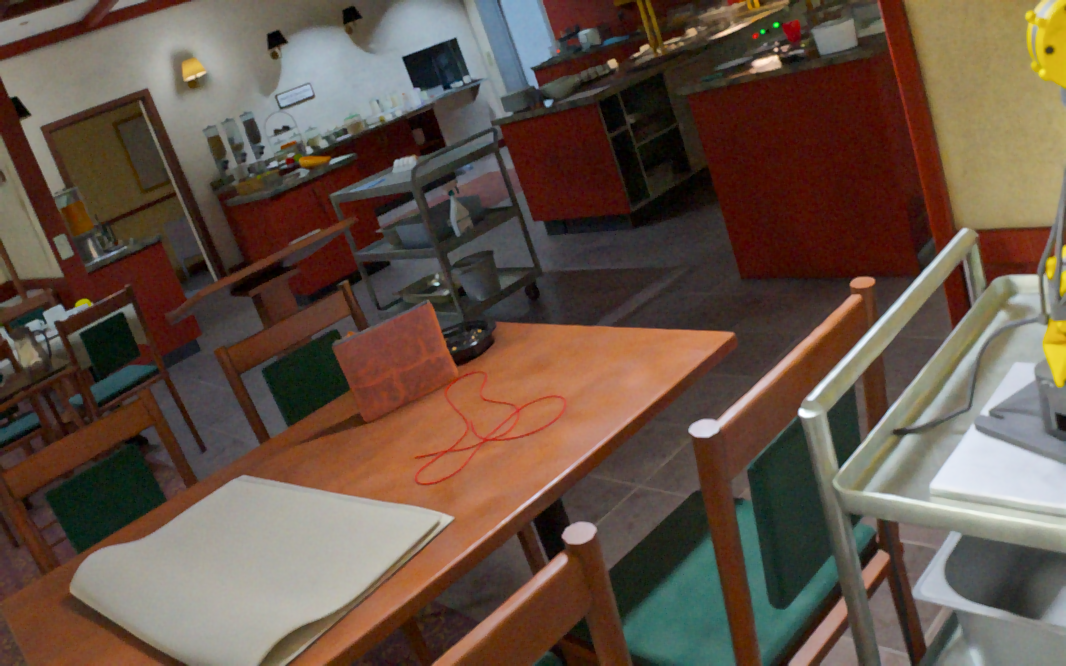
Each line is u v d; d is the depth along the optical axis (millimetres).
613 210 5266
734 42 5846
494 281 4430
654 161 5639
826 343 1083
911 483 822
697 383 3066
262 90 9133
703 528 1477
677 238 4783
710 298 3779
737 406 987
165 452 4411
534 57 11014
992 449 802
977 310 1054
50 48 7823
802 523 1083
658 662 1219
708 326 3503
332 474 1562
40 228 5606
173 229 9443
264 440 2164
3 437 3900
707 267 4167
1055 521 694
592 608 860
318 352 2266
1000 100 1053
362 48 9873
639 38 8244
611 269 4683
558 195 5572
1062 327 719
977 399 908
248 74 9037
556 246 5541
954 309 1208
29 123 7712
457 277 4935
